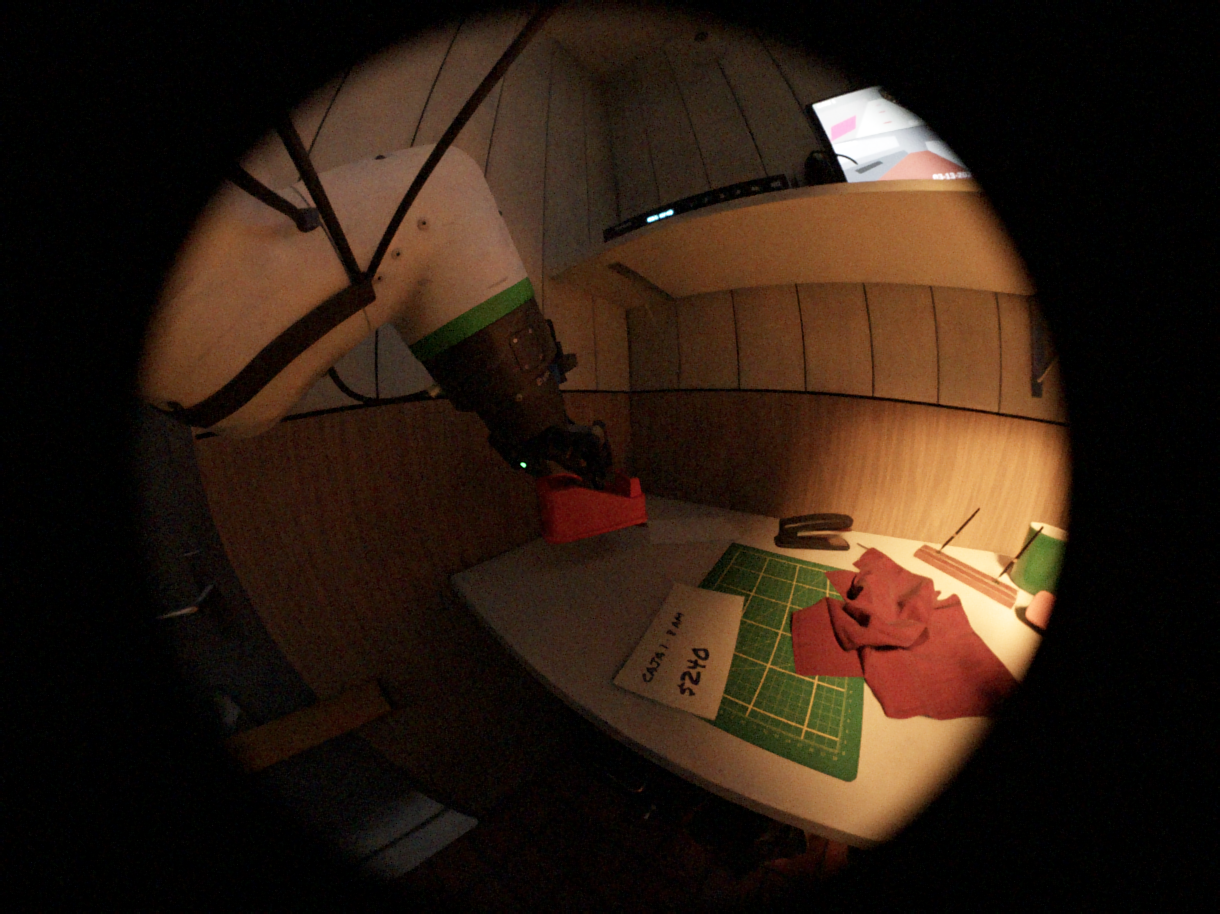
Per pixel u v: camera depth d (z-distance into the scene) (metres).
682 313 0.520
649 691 0.167
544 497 0.273
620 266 0.371
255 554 0.133
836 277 0.275
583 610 0.285
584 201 0.440
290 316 0.053
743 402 0.483
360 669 0.219
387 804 0.209
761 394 0.455
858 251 0.187
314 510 0.197
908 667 0.093
